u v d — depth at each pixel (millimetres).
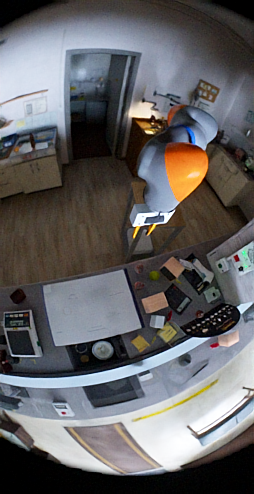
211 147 2504
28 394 333
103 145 3146
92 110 3164
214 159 2638
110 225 2128
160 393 495
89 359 601
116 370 520
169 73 1453
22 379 357
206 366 597
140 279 829
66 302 687
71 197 2255
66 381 416
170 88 1725
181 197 354
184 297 796
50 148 1574
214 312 742
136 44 923
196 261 902
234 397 945
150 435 616
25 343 466
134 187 1272
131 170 2718
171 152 283
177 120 404
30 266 1627
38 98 1287
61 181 2186
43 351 526
